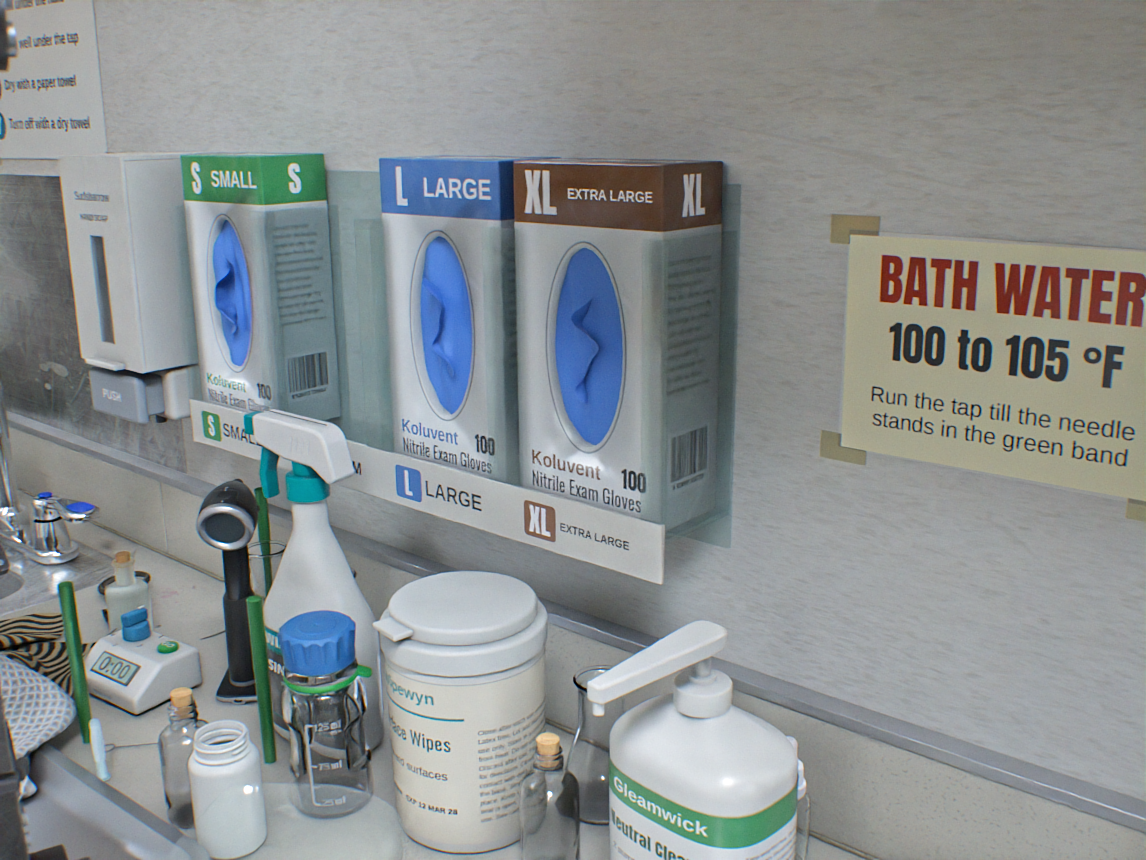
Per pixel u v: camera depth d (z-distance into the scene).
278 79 1.027
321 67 0.985
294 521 0.869
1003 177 0.631
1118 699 0.650
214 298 1.038
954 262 0.658
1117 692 0.650
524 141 0.853
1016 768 0.687
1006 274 0.640
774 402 0.760
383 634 0.758
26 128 1.358
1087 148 0.599
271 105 1.041
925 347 0.681
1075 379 0.627
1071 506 0.645
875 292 0.694
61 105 1.291
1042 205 0.621
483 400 0.830
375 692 0.890
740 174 0.740
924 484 0.702
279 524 1.142
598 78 0.797
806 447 0.751
